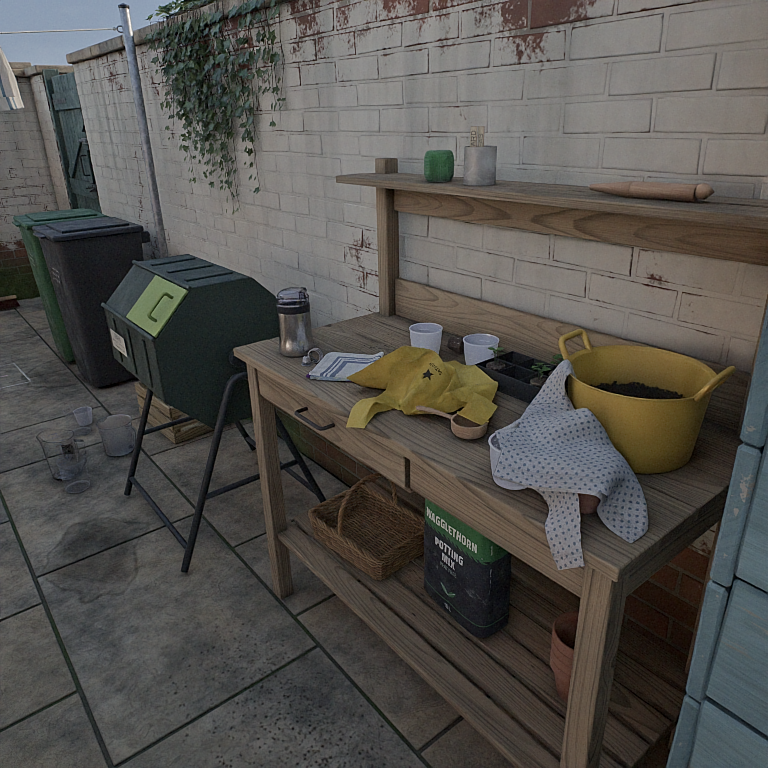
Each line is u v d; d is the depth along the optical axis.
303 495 2.636
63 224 3.551
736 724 0.500
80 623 1.993
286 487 2.697
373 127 1.955
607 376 1.264
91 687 1.766
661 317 1.369
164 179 3.457
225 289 2.030
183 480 2.772
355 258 2.219
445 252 1.850
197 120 2.825
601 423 1.091
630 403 1.042
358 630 1.939
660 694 1.400
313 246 2.422
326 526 1.861
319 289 2.465
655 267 1.349
